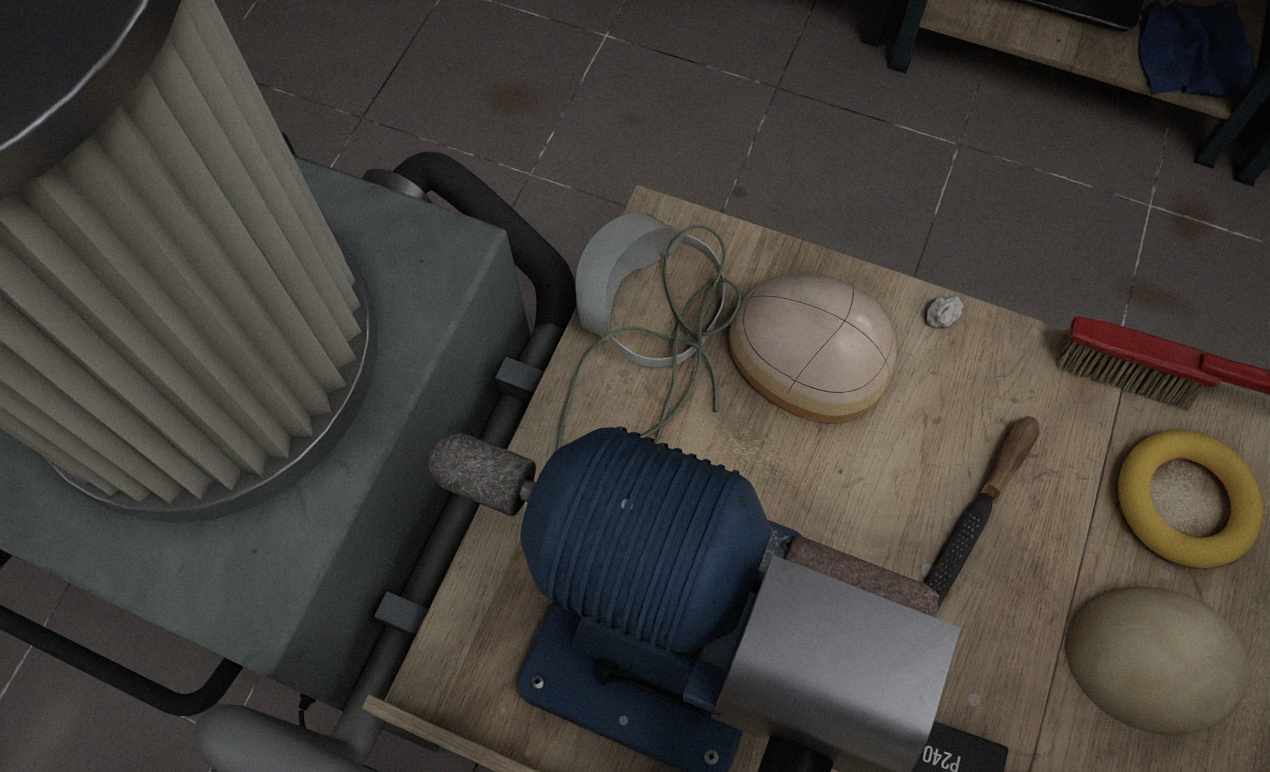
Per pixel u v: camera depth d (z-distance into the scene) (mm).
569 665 999
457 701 1016
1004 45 2164
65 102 548
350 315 1004
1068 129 2264
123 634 1851
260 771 737
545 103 2328
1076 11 2159
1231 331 2048
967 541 1059
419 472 1129
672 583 725
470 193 1345
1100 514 1078
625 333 1181
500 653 1035
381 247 1120
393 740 1764
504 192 2230
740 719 743
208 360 804
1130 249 2133
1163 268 2112
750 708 696
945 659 677
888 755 672
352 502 1000
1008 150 2244
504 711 1011
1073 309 2077
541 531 754
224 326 786
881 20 2297
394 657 1113
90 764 1757
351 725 1082
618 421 1136
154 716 1789
